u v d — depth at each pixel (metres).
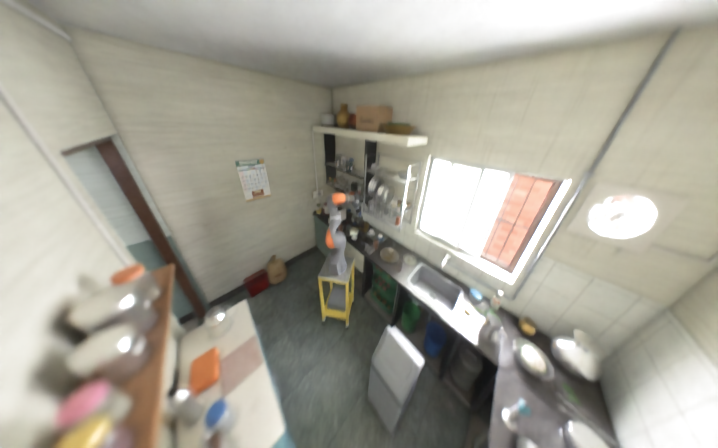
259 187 2.323
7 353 0.410
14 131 0.601
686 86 0.801
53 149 0.733
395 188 2.258
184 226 1.875
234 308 1.410
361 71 1.735
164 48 1.437
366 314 2.381
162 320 0.693
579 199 1.127
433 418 1.566
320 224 3.039
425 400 1.666
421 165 1.898
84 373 0.469
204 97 1.693
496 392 1.111
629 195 0.974
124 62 1.322
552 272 1.316
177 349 1.150
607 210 1.066
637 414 0.923
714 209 0.825
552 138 1.145
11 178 0.543
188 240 1.937
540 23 0.801
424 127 1.763
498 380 1.165
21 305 0.463
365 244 2.385
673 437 0.768
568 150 1.108
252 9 0.837
